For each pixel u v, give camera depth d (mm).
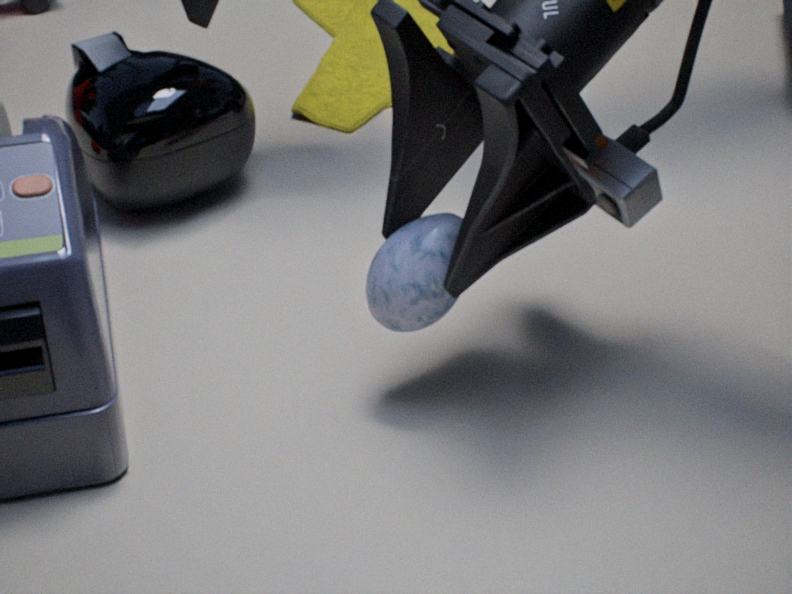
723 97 980
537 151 622
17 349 658
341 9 1121
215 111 818
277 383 713
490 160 603
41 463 631
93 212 742
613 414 687
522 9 609
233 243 828
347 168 903
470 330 749
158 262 811
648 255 809
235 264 808
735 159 904
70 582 598
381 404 697
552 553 607
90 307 608
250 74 1026
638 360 724
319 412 692
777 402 693
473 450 666
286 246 824
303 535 619
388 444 671
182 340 746
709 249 813
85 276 602
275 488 646
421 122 650
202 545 615
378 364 725
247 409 695
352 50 1031
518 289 781
